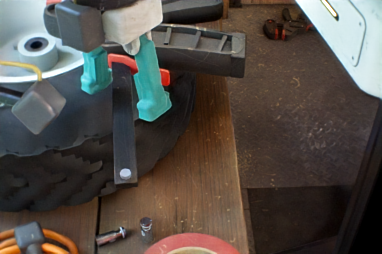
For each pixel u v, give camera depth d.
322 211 1.757
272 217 1.745
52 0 0.650
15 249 0.585
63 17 0.446
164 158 0.731
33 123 0.371
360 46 0.466
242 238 0.647
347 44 0.487
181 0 0.661
